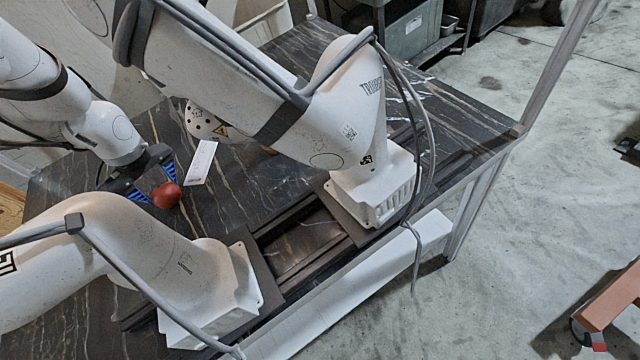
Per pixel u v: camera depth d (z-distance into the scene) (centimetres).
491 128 56.8
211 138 42.5
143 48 18.3
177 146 78.7
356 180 43.7
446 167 51.3
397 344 105.9
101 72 128.3
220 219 60.2
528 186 128.4
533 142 140.6
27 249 23.5
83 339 51.8
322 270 47.3
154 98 147.8
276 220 53.0
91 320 53.7
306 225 54.3
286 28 109.4
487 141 55.3
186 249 35.2
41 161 135.7
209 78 19.5
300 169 62.9
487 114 59.1
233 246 50.7
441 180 49.8
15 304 23.7
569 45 39.7
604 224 112.2
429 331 105.8
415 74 71.9
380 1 125.0
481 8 172.9
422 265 119.9
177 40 17.9
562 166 130.0
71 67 109.7
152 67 19.7
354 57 27.8
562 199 121.6
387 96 69.7
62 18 110.9
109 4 16.7
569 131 139.3
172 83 20.8
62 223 23.1
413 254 100.6
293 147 24.0
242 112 21.5
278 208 58.2
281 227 54.0
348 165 26.3
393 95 69.4
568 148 134.3
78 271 25.1
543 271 108.0
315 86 20.6
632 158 124.4
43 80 34.8
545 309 101.2
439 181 49.6
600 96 146.5
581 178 124.7
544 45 177.8
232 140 42.9
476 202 75.3
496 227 121.5
